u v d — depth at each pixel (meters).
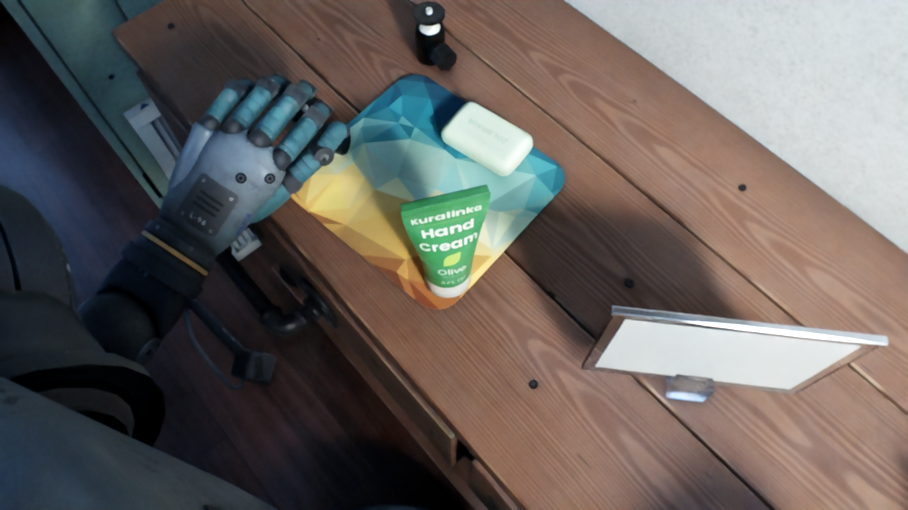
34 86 1.764
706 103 0.659
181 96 0.673
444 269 0.514
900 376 0.524
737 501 0.482
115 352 0.460
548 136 0.642
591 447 0.502
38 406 0.124
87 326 0.457
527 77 0.678
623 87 0.670
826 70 0.535
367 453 1.298
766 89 0.594
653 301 0.559
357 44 0.704
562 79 0.676
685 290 0.563
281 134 0.648
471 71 0.683
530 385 0.524
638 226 0.594
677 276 0.570
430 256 0.502
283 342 1.409
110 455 0.124
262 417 1.334
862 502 0.480
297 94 0.504
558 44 0.699
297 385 1.365
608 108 0.657
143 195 1.592
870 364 0.529
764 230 0.589
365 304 0.561
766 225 0.592
